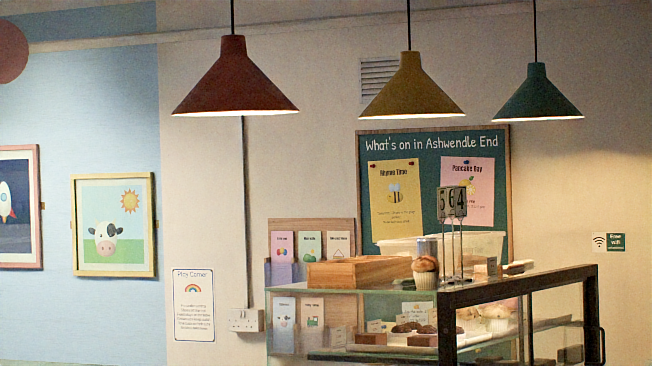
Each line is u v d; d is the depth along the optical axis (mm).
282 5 5910
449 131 5540
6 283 6687
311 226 5858
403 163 5640
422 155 5599
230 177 6057
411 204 5627
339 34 5781
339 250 5791
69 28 6465
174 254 6210
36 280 6597
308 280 3867
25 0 6559
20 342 6654
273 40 5936
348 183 5778
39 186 6566
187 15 6145
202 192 6129
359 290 3750
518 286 3936
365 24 5710
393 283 3800
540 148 5370
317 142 5844
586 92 5276
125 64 6315
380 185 5693
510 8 5398
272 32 5925
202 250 6137
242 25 5997
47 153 6546
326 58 5814
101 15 6374
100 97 6388
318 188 5847
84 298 6461
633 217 5200
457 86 5531
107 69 6365
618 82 5215
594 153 5267
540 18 5357
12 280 6669
